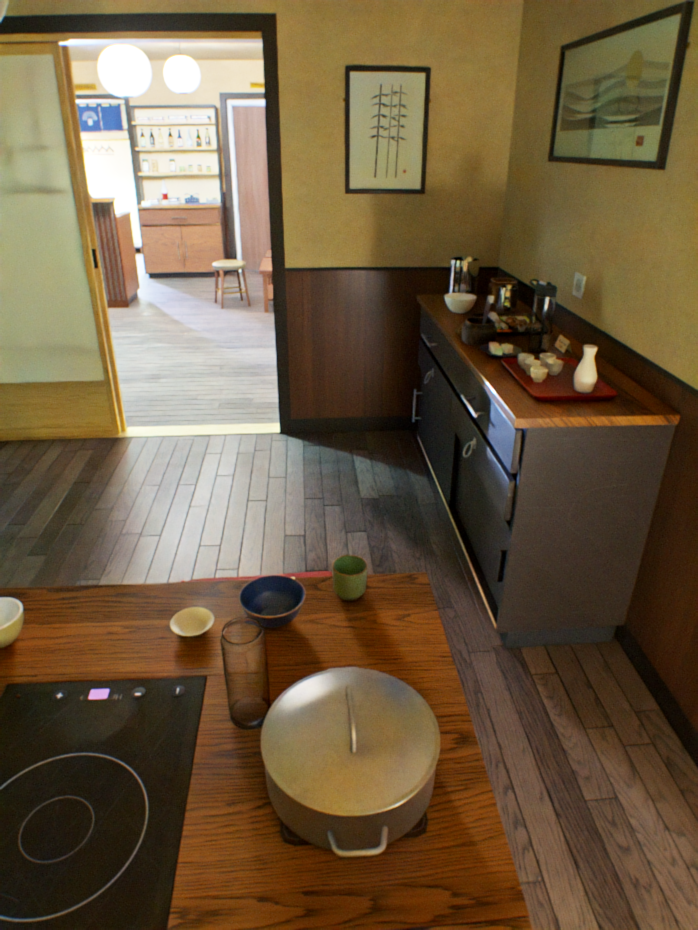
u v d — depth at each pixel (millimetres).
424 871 776
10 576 2442
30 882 754
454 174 3111
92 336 3381
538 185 2726
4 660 1094
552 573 1970
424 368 3067
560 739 1781
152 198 7791
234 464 3318
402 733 839
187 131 7391
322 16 2764
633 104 1895
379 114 2957
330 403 3615
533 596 2007
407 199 3149
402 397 3632
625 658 2068
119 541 2669
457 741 954
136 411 3968
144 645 1135
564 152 2421
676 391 1758
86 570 2484
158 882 760
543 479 1811
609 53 2023
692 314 1669
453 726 980
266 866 781
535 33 2669
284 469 3271
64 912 723
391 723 850
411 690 927
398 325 3439
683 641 1752
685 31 1604
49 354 3406
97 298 3284
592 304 2260
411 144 3027
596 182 2186
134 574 2465
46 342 3375
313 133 2980
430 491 3072
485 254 3301
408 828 810
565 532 1903
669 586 1820
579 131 2280
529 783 1655
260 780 892
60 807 847
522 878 1429
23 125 2901
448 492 2734
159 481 3146
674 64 1648
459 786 885
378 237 3222
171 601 1246
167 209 7527
